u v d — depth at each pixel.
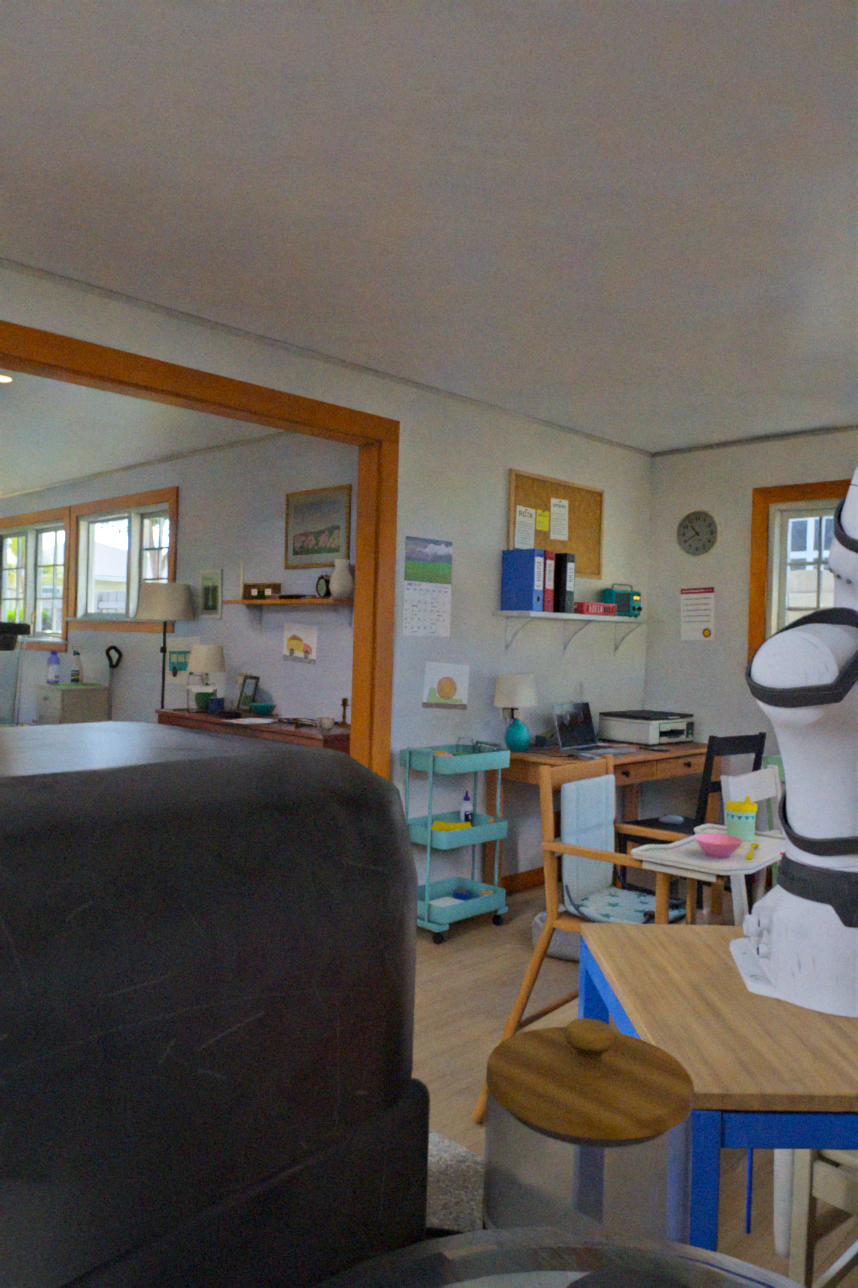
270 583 5.033
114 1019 0.299
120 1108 0.301
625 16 1.660
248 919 0.341
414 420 4.117
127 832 0.316
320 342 3.573
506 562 4.504
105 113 2.022
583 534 5.012
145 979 0.307
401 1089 0.410
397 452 4.025
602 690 5.199
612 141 2.076
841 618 0.975
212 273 2.913
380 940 0.392
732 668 5.118
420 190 2.331
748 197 2.318
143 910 0.311
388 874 0.400
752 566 5.027
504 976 3.507
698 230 2.511
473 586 4.419
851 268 2.733
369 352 3.682
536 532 4.724
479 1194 0.615
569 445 4.929
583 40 1.730
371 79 1.871
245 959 0.338
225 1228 0.334
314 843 0.372
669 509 5.411
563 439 4.891
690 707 5.294
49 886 0.289
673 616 5.381
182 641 5.934
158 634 6.154
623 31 1.701
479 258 2.738
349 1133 0.383
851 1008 0.914
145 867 0.315
